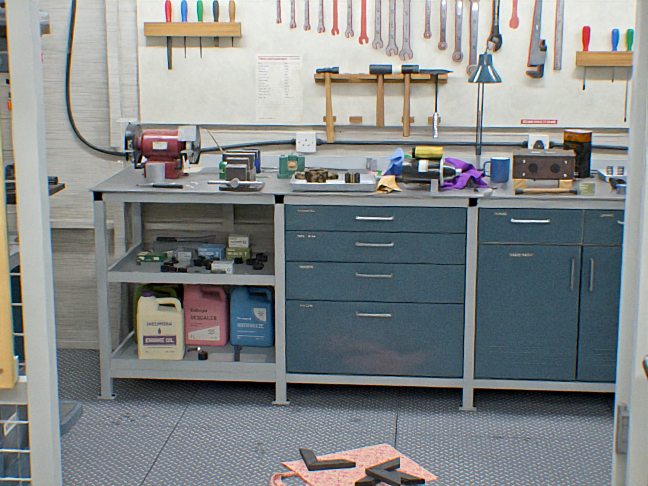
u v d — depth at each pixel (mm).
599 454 4360
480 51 5163
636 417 1777
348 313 4782
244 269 5054
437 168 4683
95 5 5296
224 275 4817
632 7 5068
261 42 5240
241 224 5384
